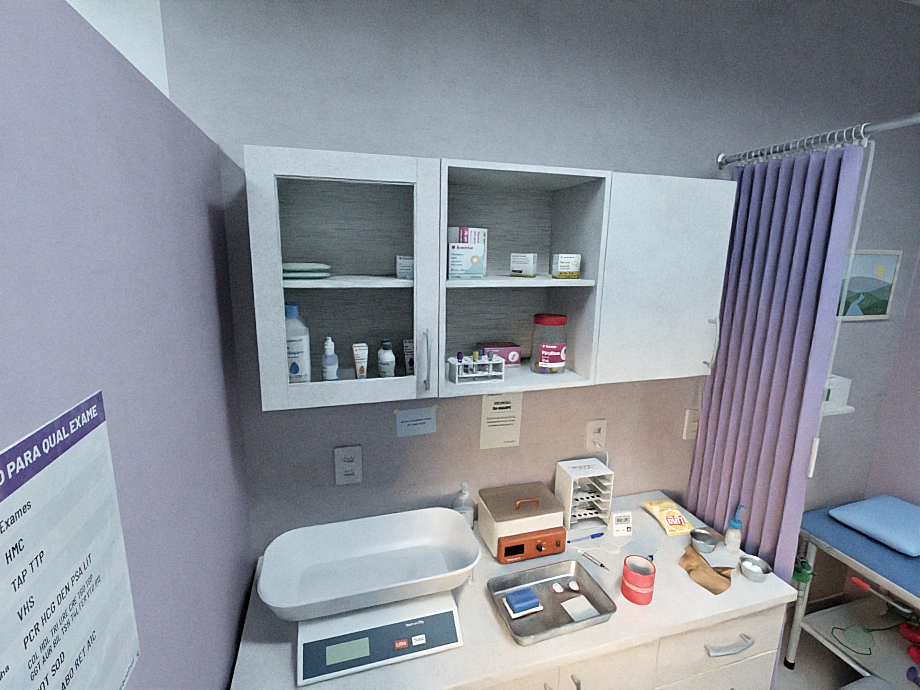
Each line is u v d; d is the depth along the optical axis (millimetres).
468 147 1266
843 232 1158
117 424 525
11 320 357
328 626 1007
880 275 1831
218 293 1038
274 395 977
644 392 1621
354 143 1179
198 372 856
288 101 1117
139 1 995
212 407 947
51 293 410
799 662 1937
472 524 1410
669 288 1221
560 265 1171
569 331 1297
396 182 965
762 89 1509
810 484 1992
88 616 442
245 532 1237
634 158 1423
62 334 424
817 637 1790
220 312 1050
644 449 1675
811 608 2168
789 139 1582
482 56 1228
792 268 1253
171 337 717
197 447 831
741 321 1439
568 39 1287
